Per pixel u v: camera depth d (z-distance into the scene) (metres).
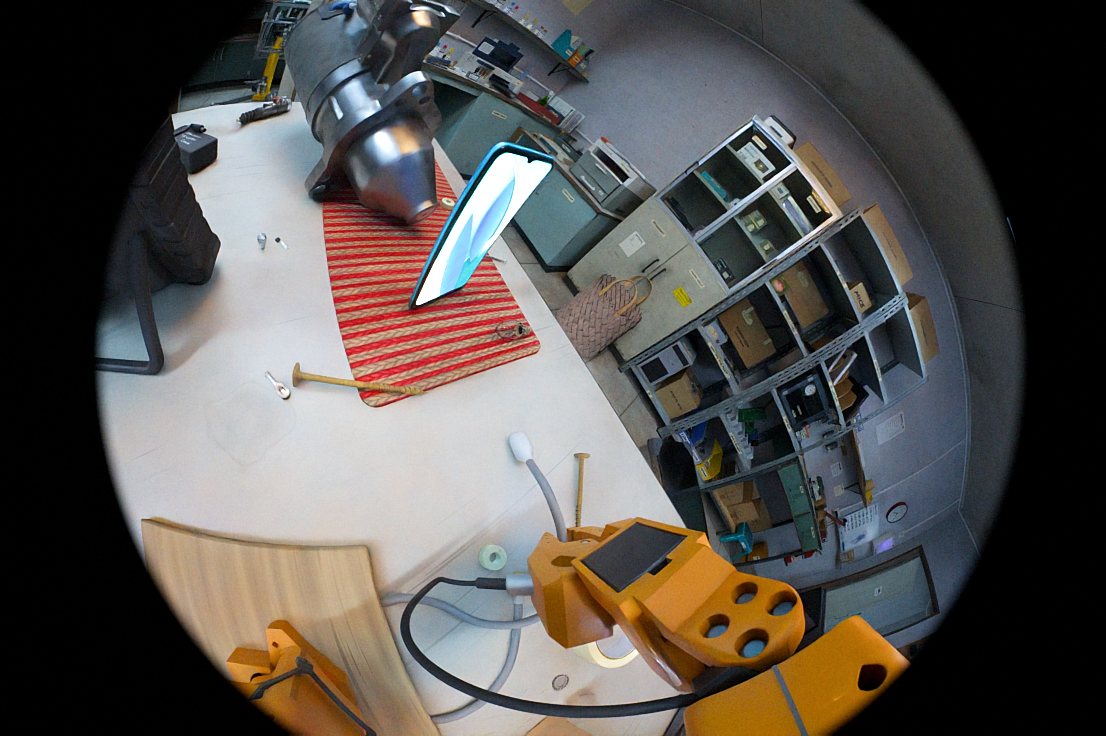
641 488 0.308
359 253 0.201
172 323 0.054
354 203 0.217
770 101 0.994
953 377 0.561
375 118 0.141
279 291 0.137
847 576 1.124
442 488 0.169
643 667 0.158
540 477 0.181
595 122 1.816
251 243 0.122
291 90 0.583
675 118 1.463
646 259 1.567
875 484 1.122
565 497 0.234
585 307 1.484
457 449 0.193
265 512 0.078
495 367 0.258
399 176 0.185
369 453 0.147
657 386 1.921
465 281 0.258
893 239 0.644
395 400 0.175
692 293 1.465
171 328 0.053
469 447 0.201
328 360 0.152
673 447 1.209
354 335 0.171
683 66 1.212
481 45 0.974
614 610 0.050
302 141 0.185
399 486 0.150
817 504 1.341
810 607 0.522
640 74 1.425
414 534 0.138
